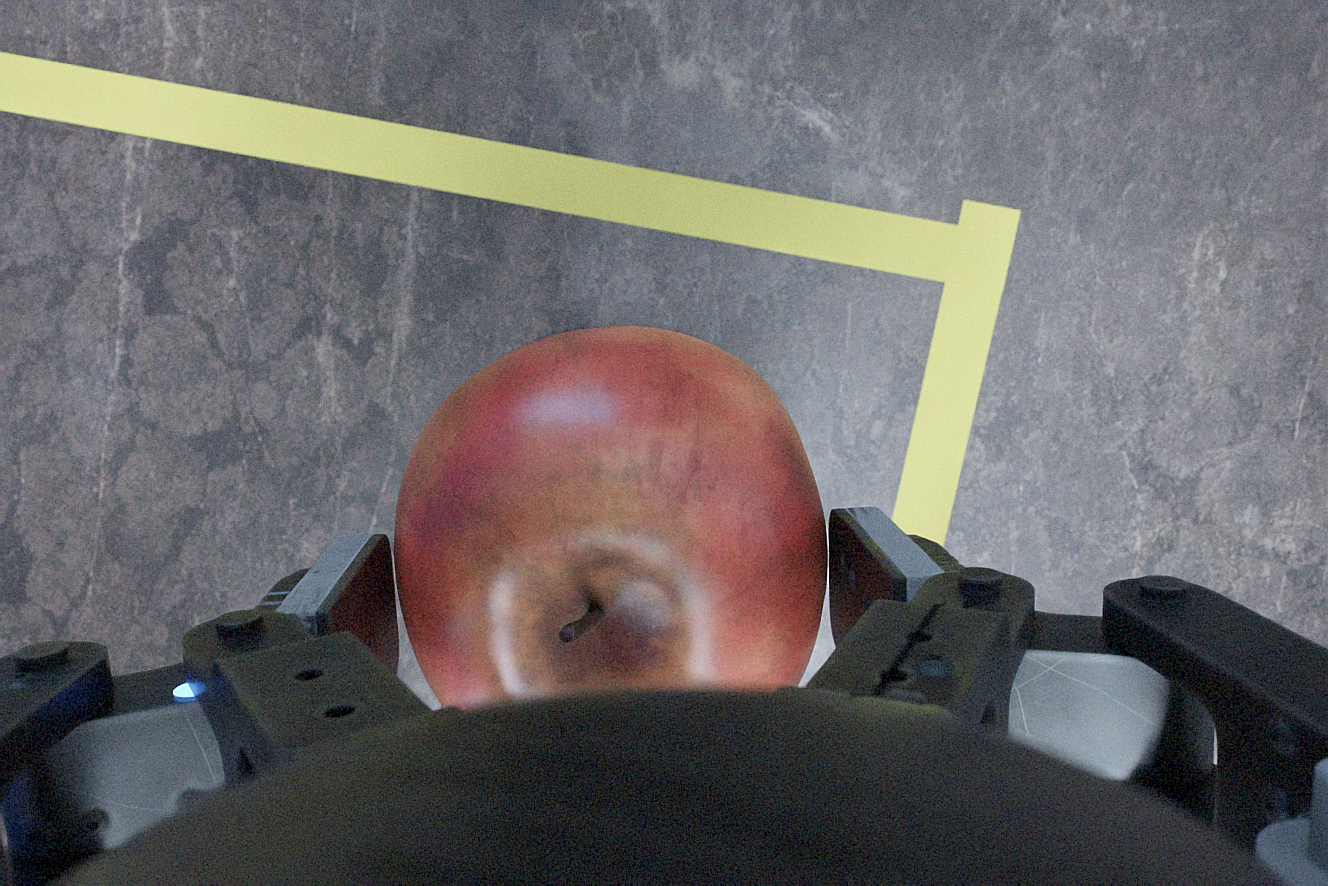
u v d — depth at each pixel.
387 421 0.282
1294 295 0.267
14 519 0.290
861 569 0.147
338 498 0.285
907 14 0.263
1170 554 0.277
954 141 0.266
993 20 0.262
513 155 0.271
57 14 0.272
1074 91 0.263
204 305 0.280
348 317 0.279
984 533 0.278
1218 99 0.262
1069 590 0.279
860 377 0.275
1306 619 0.277
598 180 0.271
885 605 0.104
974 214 0.268
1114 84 0.263
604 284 0.275
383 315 0.278
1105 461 0.274
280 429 0.283
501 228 0.274
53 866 0.110
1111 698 0.116
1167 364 0.271
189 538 0.288
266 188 0.275
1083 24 0.261
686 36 0.266
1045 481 0.276
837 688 0.086
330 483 0.285
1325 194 0.264
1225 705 0.098
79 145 0.276
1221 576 0.277
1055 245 0.268
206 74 0.272
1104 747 0.117
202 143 0.274
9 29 0.273
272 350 0.281
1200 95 0.262
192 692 0.114
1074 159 0.265
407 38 0.269
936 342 0.272
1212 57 0.261
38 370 0.284
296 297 0.279
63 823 0.110
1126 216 0.267
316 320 0.279
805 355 0.275
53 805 0.109
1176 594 0.115
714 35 0.266
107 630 0.293
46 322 0.282
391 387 0.280
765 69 0.266
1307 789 0.088
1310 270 0.266
